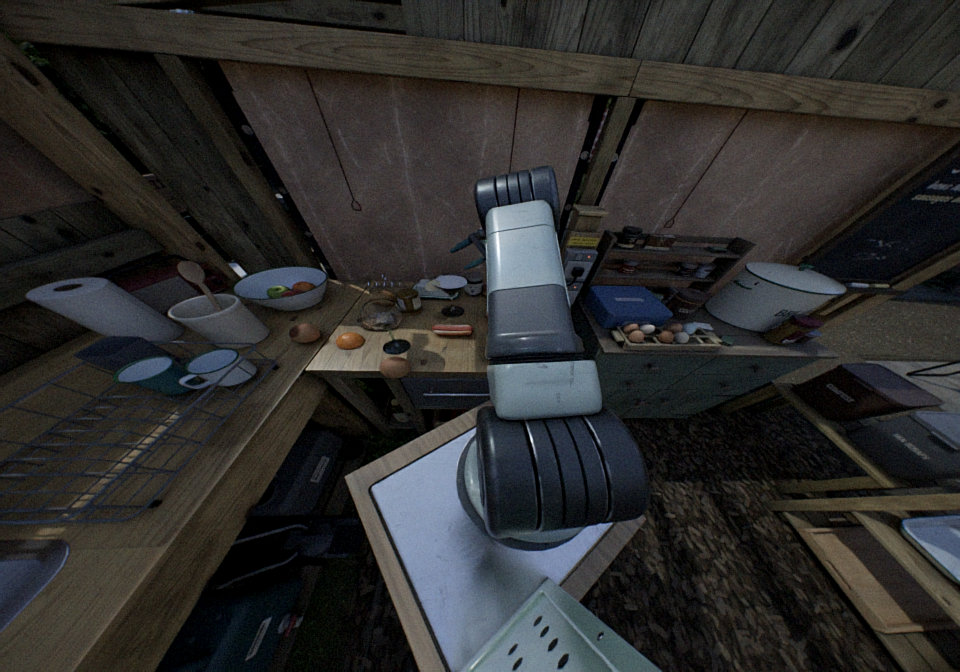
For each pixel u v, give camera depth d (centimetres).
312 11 120.8
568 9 51.0
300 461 98.5
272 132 69.1
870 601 90.0
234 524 50.1
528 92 63.6
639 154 75.3
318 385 74.9
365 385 152.6
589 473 16.8
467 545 26.3
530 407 19.2
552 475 16.5
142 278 75.4
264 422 55.7
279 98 63.6
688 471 128.9
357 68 56.4
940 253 97.6
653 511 113.8
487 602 23.2
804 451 141.6
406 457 52.5
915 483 92.7
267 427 57.1
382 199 84.4
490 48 54.4
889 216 85.3
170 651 58.2
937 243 94.7
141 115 64.1
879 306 287.8
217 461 48.7
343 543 89.1
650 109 66.9
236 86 61.6
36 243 64.6
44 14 49.5
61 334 69.2
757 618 90.0
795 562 103.0
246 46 53.4
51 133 61.4
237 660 62.0
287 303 80.1
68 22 50.4
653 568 98.8
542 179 27.3
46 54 55.4
